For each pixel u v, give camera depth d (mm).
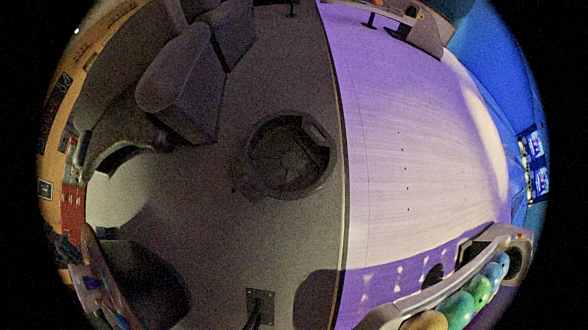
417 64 1153
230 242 686
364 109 896
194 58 461
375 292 568
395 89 970
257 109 909
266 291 599
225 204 744
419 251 617
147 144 410
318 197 749
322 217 720
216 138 827
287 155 805
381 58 1109
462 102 1025
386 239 664
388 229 680
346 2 1009
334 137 842
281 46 1141
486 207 608
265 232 703
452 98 1018
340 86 956
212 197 755
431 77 1096
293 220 719
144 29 235
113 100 523
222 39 735
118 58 272
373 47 1177
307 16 1455
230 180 781
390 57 1134
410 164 782
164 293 377
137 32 222
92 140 447
